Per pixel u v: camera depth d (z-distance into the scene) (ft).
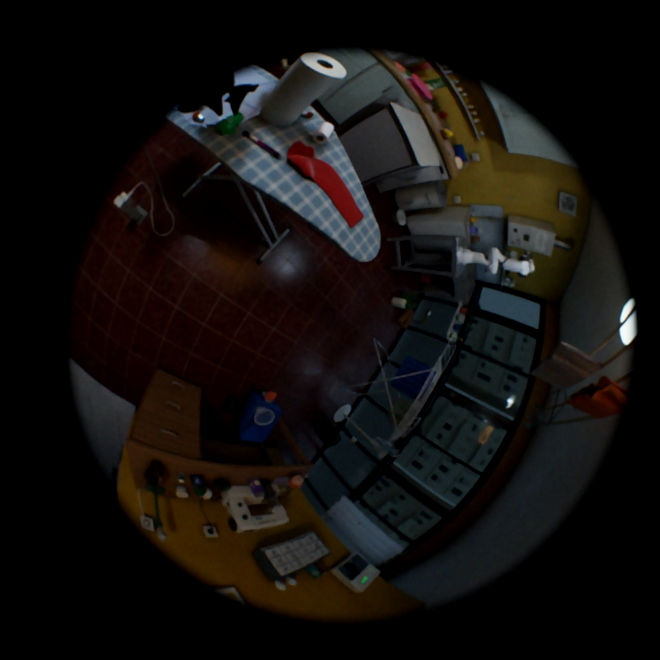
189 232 1.946
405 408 5.736
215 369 3.321
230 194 2.167
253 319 3.696
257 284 3.479
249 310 3.556
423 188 4.028
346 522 4.580
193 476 1.234
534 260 3.566
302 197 1.073
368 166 2.368
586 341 1.306
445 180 3.823
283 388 4.952
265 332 4.022
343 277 5.081
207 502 1.432
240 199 2.377
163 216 1.319
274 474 2.492
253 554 0.914
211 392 3.348
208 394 3.293
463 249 3.994
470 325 6.207
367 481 5.704
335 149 0.981
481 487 3.155
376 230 1.722
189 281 2.352
